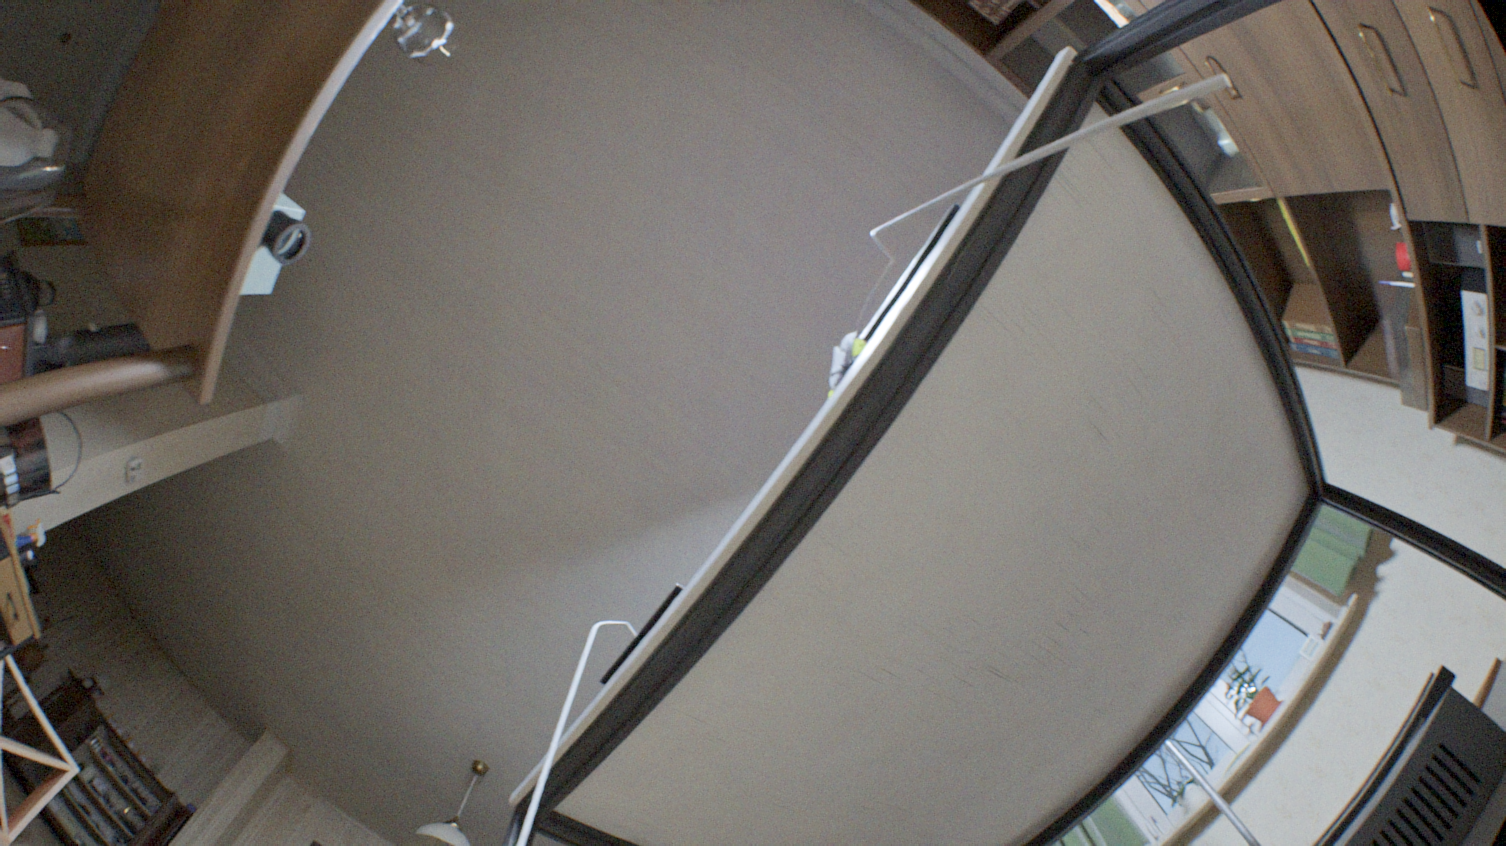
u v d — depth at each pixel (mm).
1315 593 820
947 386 453
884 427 426
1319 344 960
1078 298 430
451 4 1708
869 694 539
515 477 2289
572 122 1909
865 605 508
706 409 2217
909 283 473
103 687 1773
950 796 601
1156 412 458
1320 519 832
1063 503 483
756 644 518
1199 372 446
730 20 1789
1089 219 409
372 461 2272
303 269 2024
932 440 465
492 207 1994
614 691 535
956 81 1839
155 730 2109
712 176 1979
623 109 1899
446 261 2047
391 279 2058
